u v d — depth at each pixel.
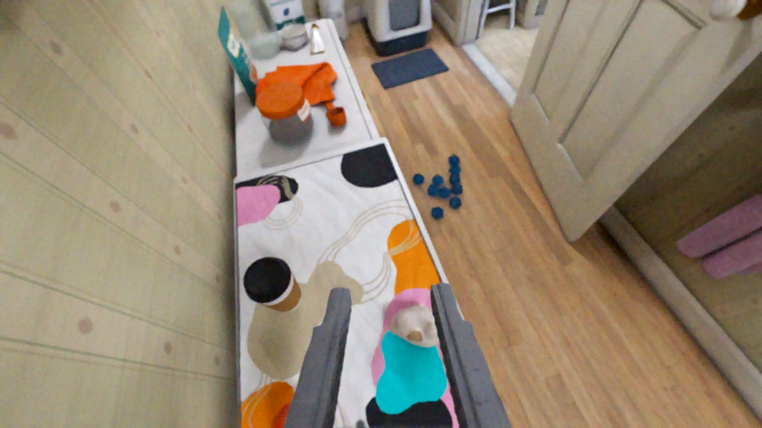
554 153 1.360
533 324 1.187
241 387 0.450
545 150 1.431
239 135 0.784
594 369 1.087
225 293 0.534
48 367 0.231
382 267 0.527
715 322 1.022
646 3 0.845
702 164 0.938
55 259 0.258
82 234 0.290
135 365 0.308
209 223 0.547
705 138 0.912
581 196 1.208
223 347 0.479
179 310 0.399
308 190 0.636
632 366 1.080
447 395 0.418
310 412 0.111
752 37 0.616
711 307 1.027
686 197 1.009
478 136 1.742
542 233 1.385
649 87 0.866
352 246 0.555
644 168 0.934
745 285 0.916
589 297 1.218
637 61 0.892
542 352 1.133
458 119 1.833
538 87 1.440
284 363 0.462
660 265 1.154
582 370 1.089
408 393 0.424
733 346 0.988
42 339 0.232
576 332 1.156
